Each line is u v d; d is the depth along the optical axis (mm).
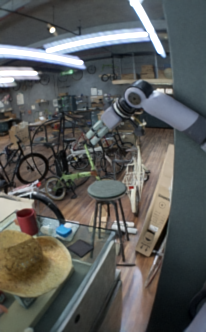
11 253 544
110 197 1680
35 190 3645
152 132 8046
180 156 573
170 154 2439
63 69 9807
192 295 761
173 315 866
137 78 8366
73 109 10144
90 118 10397
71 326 464
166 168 1993
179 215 645
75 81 9862
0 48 5529
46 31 4959
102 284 688
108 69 9003
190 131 463
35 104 11289
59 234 781
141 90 467
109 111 555
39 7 3160
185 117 453
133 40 6793
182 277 741
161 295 828
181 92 500
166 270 756
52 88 10489
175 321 884
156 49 6760
